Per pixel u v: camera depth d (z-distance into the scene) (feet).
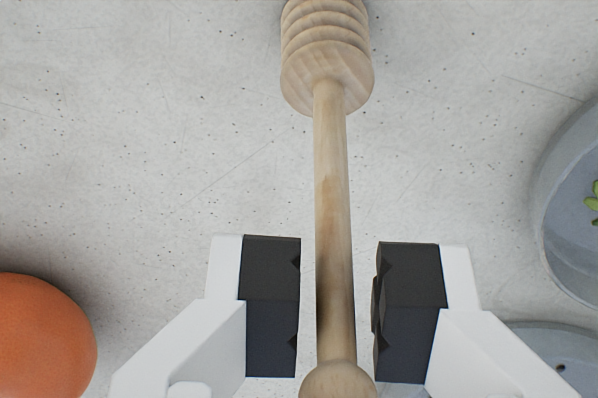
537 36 0.712
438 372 0.467
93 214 0.849
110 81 0.741
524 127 0.778
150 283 0.919
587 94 0.753
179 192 0.830
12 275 0.870
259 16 0.699
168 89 0.747
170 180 0.819
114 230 0.864
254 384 1.044
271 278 0.461
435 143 0.790
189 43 0.716
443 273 0.470
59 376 0.854
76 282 0.917
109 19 0.700
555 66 0.733
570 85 0.746
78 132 0.779
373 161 0.804
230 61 0.728
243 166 0.808
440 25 0.705
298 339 0.985
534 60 0.729
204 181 0.820
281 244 0.482
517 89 0.749
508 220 0.857
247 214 0.850
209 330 0.428
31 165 0.806
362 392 0.440
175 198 0.835
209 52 0.722
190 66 0.731
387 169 0.811
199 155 0.798
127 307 0.946
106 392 1.056
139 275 0.910
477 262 0.899
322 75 0.631
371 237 0.873
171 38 0.712
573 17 0.700
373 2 0.691
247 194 0.832
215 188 0.826
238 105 0.760
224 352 0.446
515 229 0.866
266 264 0.469
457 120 0.772
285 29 0.675
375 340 0.489
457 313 0.446
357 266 0.902
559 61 0.729
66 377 0.860
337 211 0.536
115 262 0.896
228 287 0.454
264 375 0.484
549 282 0.921
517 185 0.825
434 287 0.461
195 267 0.902
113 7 0.692
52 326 0.848
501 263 0.900
